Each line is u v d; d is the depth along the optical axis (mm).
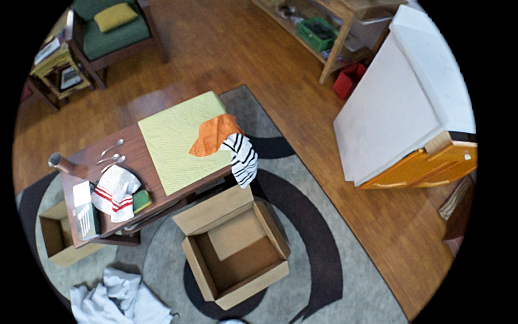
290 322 1114
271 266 1150
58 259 1079
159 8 2507
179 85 1890
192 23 2331
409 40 840
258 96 1841
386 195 1458
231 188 1072
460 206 1409
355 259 1265
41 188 1431
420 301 1127
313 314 1131
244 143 971
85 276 1185
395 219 1381
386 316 1103
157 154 962
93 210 813
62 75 1816
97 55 1593
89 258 1237
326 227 1355
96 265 1221
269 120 1720
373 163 1165
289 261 1264
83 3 1541
